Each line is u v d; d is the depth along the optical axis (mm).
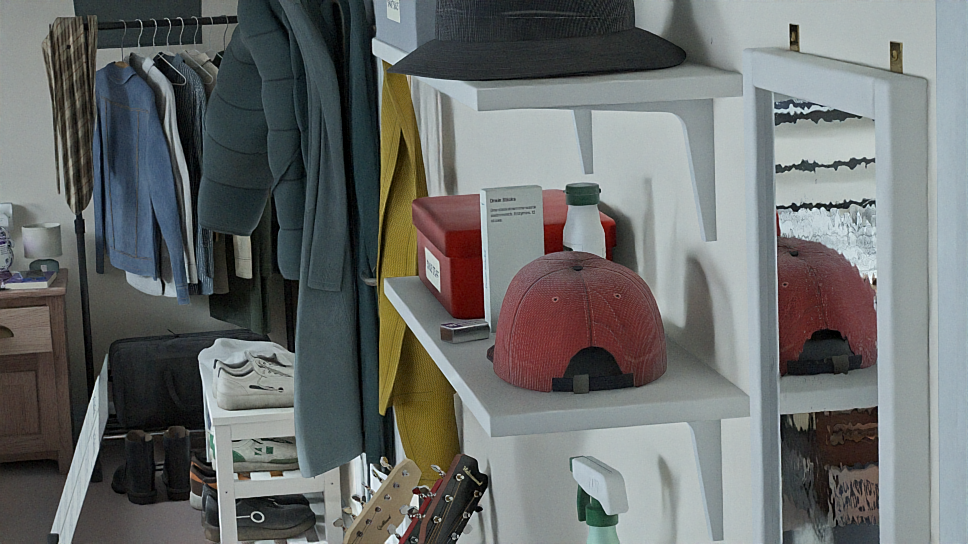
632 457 2537
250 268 6928
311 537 6290
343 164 4765
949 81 1460
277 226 7195
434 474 3823
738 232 2040
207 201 5332
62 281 7082
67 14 7239
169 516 6565
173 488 6725
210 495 6019
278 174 5080
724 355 2116
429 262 2599
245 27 5049
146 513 6607
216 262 7075
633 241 2460
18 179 7295
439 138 3873
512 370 2109
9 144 7273
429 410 3800
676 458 2331
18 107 7259
